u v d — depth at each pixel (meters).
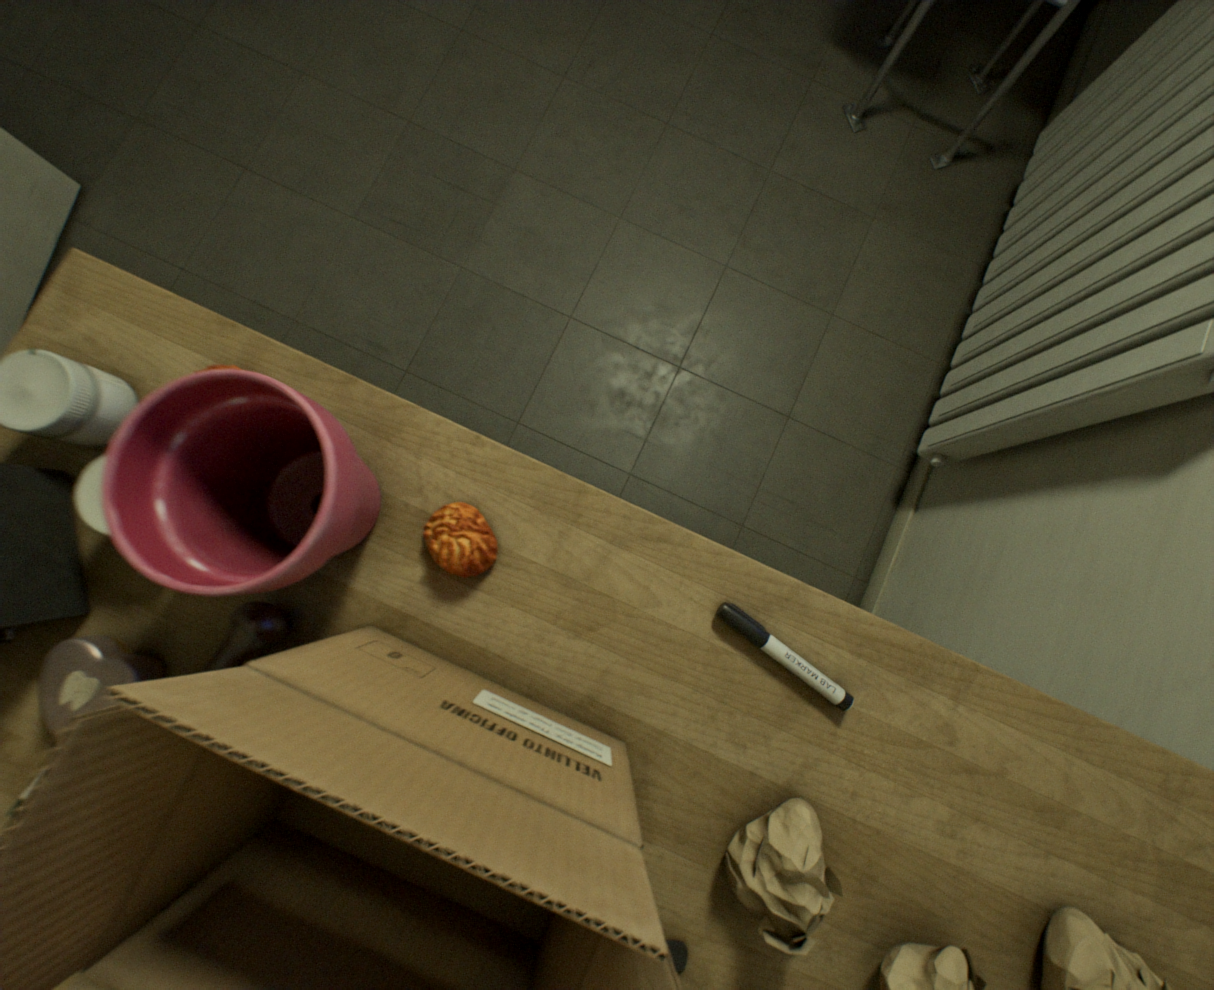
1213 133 0.768
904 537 1.284
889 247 1.449
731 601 0.438
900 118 1.498
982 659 0.891
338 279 1.362
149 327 0.441
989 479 1.080
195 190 1.371
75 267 0.444
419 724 0.288
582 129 1.445
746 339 1.397
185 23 1.424
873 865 0.419
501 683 0.422
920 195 1.472
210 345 0.442
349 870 0.382
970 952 0.415
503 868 0.189
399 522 0.432
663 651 0.431
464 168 1.415
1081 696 0.703
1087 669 0.711
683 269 1.412
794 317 1.411
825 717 0.431
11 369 0.378
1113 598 0.720
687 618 0.435
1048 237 1.075
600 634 0.430
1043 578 0.845
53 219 1.308
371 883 0.379
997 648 0.871
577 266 1.398
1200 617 0.611
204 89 1.405
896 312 1.427
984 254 1.461
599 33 1.482
